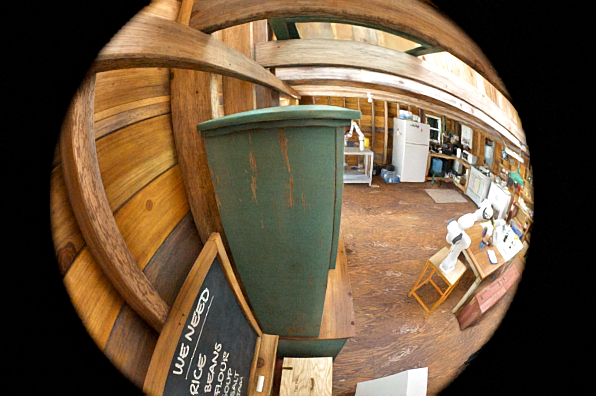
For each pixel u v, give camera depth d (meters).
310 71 1.229
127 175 0.296
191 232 0.585
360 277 2.173
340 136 0.378
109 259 0.136
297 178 0.431
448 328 1.068
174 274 0.458
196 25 0.203
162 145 0.422
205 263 0.369
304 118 0.357
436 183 4.440
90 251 0.161
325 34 1.021
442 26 0.124
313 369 0.785
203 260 0.363
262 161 0.418
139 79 0.253
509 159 1.708
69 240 0.102
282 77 1.271
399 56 0.621
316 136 0.383
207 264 0.377
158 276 0.382
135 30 0.064
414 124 3.737
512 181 1.625
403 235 2.753
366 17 0.192
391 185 4.428
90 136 0.094
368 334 1.440
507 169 1.816
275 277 0.592
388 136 4.901
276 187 0.445
